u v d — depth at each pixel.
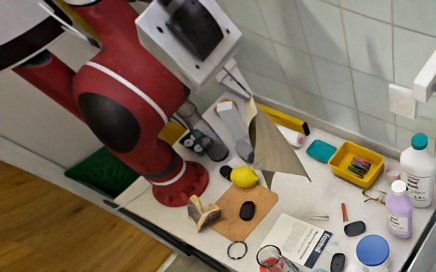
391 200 0.906
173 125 1.563
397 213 0.927
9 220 2.315
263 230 1.121
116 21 0.876
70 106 0.905
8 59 0.834
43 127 1.415
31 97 1.382
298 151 1.246
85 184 1.388
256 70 1.197
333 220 1.117
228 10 1.041
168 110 0.949
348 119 1.161
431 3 0.706
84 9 0.866
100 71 0.868
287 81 1.157
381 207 1.123
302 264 1.056
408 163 0.935
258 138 0.729
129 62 0.891
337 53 0.938
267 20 0.980
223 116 1.187
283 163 0.819
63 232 2.273
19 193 2.395
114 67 0.877
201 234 1.133
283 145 0.806
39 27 0.858
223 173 1.209
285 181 1.195
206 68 0.611
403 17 0.757
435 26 0.736
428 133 1.019
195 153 1.262
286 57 1.059
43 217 2.322
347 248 1.071
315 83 1.091
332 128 1.234
